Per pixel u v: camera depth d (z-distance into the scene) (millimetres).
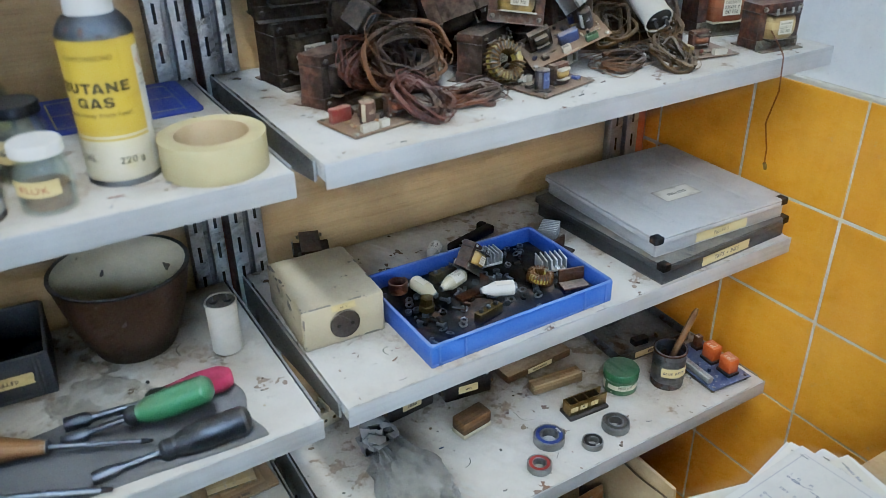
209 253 1189
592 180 1344
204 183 744
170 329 1027
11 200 728
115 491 835
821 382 1411
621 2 1144
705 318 1618
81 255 1055
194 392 877
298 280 1085
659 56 1053
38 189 683
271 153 829
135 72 724
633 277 1199
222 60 1077
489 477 1236
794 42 1149
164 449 855
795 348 1440
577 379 1436
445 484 1159
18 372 948
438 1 971
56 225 682
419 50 1024
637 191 1303
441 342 998
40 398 970
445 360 1014
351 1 907
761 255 1276
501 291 1110
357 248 1291
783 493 1022
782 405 1505
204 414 935
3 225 683
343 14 912
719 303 1573
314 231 1223
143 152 750
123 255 1088
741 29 1147
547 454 1278
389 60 904
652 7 1066
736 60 1094
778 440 1535
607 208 1249
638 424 1338
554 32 1042
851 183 1259
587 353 1514
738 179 1339
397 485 1170
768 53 1122
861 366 1332
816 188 1315
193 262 1175
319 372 1009
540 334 1071
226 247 1237
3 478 852
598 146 1537
